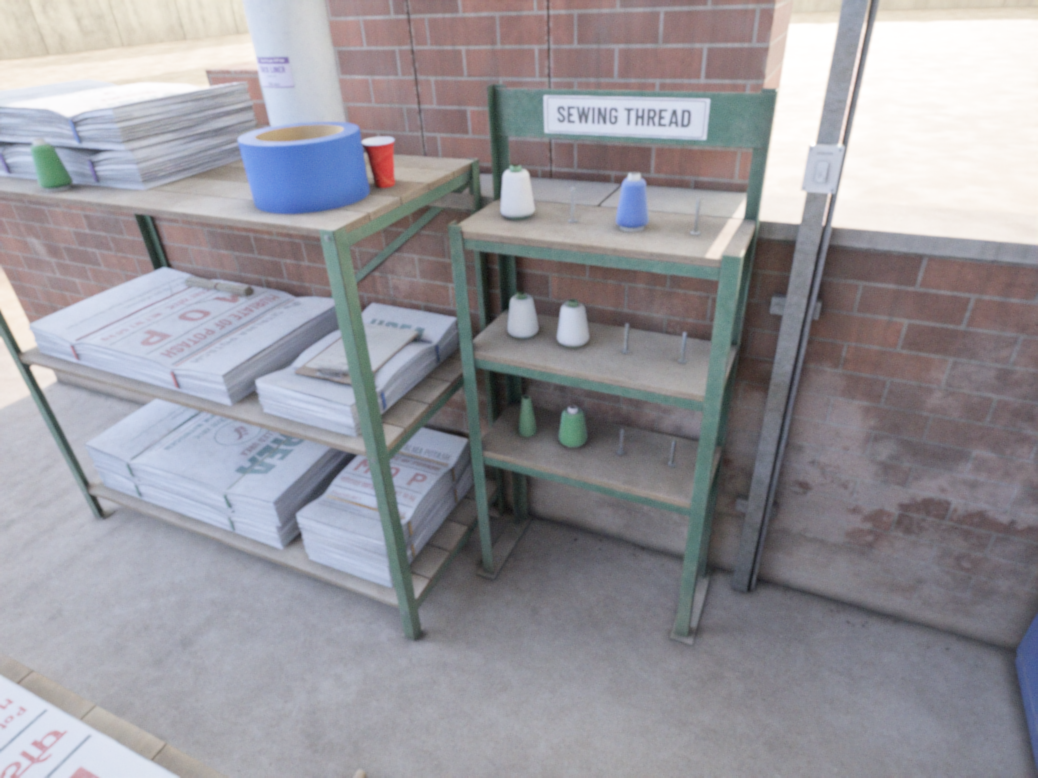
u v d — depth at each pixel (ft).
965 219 5.159
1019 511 5.728
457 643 6.804
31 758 3.211
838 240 5.192
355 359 5.058
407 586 6.450
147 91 6.378
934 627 6.697
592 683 6.354
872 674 6.311
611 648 6.676
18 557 8.132
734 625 6.848
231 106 6.336
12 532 8.522
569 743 5.866
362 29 6.795
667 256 4.782
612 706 6.146
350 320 4.868
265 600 7.392
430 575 6.962
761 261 5.573
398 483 7.260
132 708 6.335
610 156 6.385
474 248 5.441
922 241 4.951
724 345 4.929
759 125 4.949
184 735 6.081
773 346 5.908
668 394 5.370
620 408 6.959
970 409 5.468
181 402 6.442
